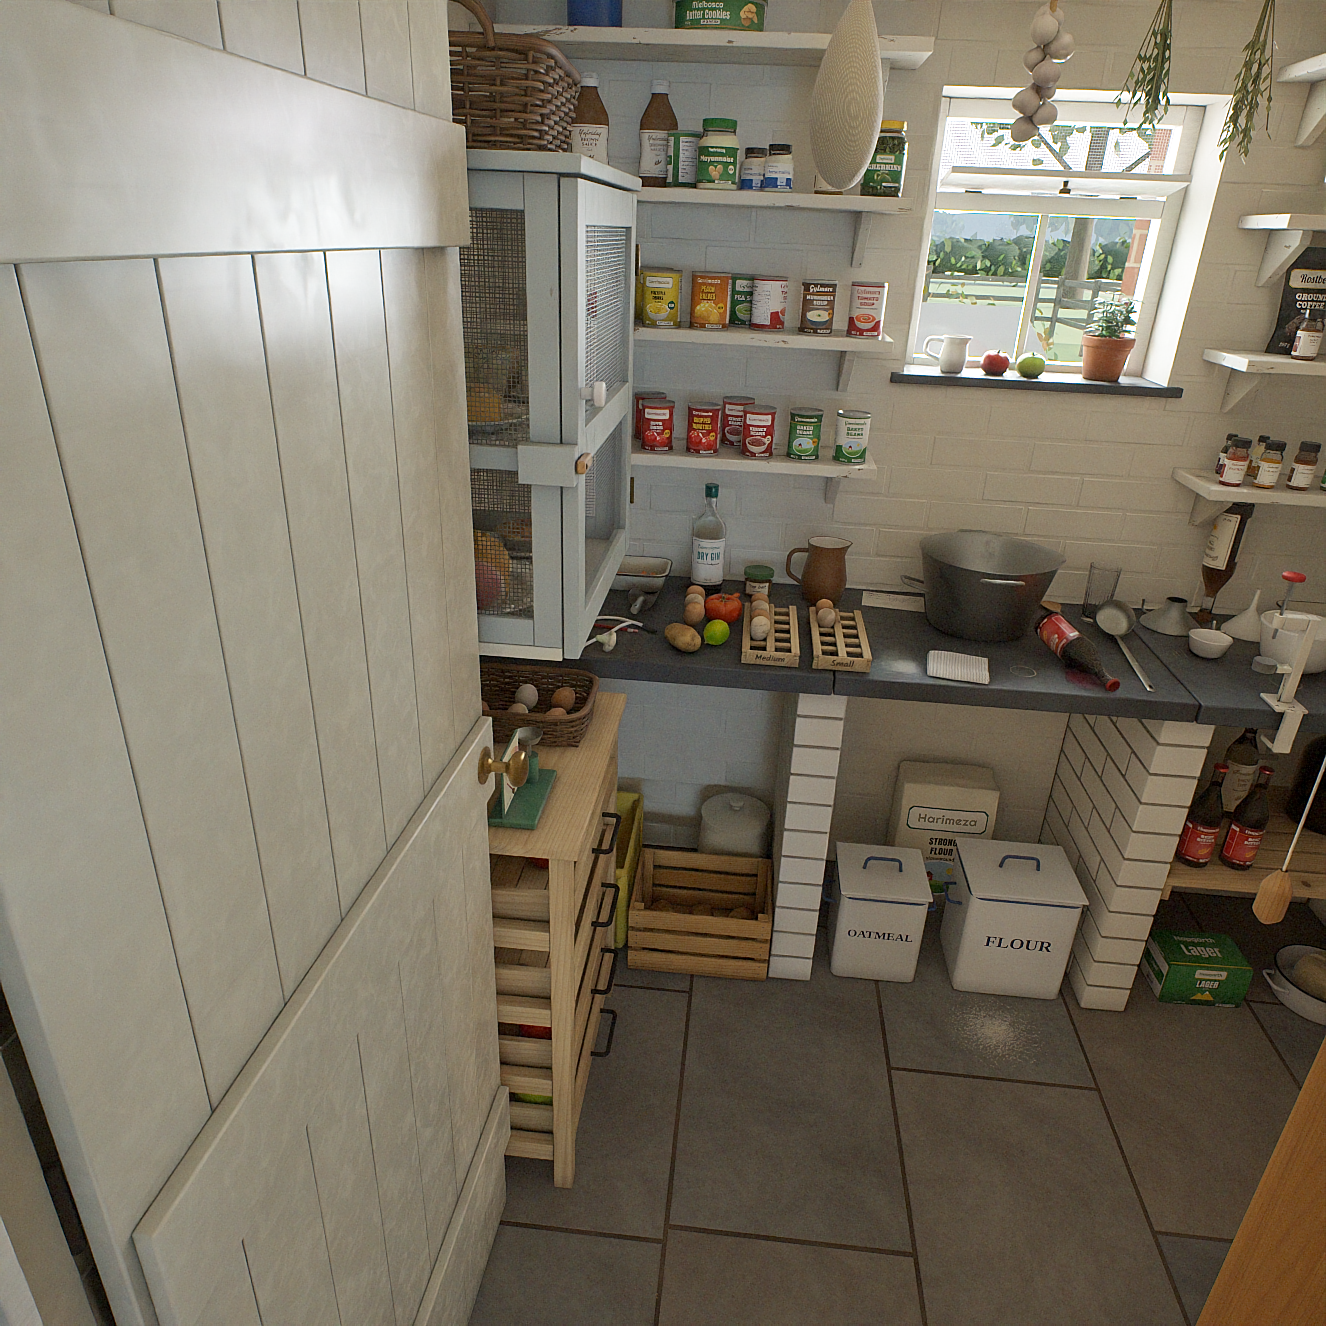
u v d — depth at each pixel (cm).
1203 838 213.8
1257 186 199.9
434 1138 130.5
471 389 132.9
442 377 107.6
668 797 277.3
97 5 51.7
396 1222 118.1
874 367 222.1
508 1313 161.2
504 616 133.7
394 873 101.9
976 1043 219.6
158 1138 66.7
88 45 48.9
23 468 49.5
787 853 219.5
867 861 233.3
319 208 73.6
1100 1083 210.5
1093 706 193.1
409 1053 117.3
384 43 85.9
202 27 60.5
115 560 57.0
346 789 92.2
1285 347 205.7
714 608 215.7
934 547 229.0
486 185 110.1
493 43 112.0
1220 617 236.2
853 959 234.4
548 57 117.2
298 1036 82.8
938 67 196.3
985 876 227.0
